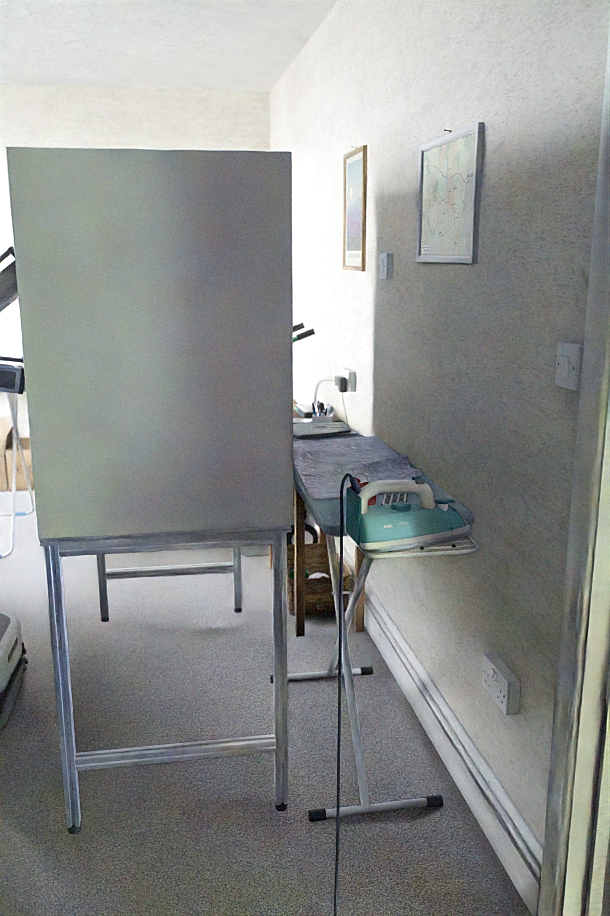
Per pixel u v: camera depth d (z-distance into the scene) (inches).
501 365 77.61
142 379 74.50
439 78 90.46
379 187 115.66
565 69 63.49
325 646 125.33
